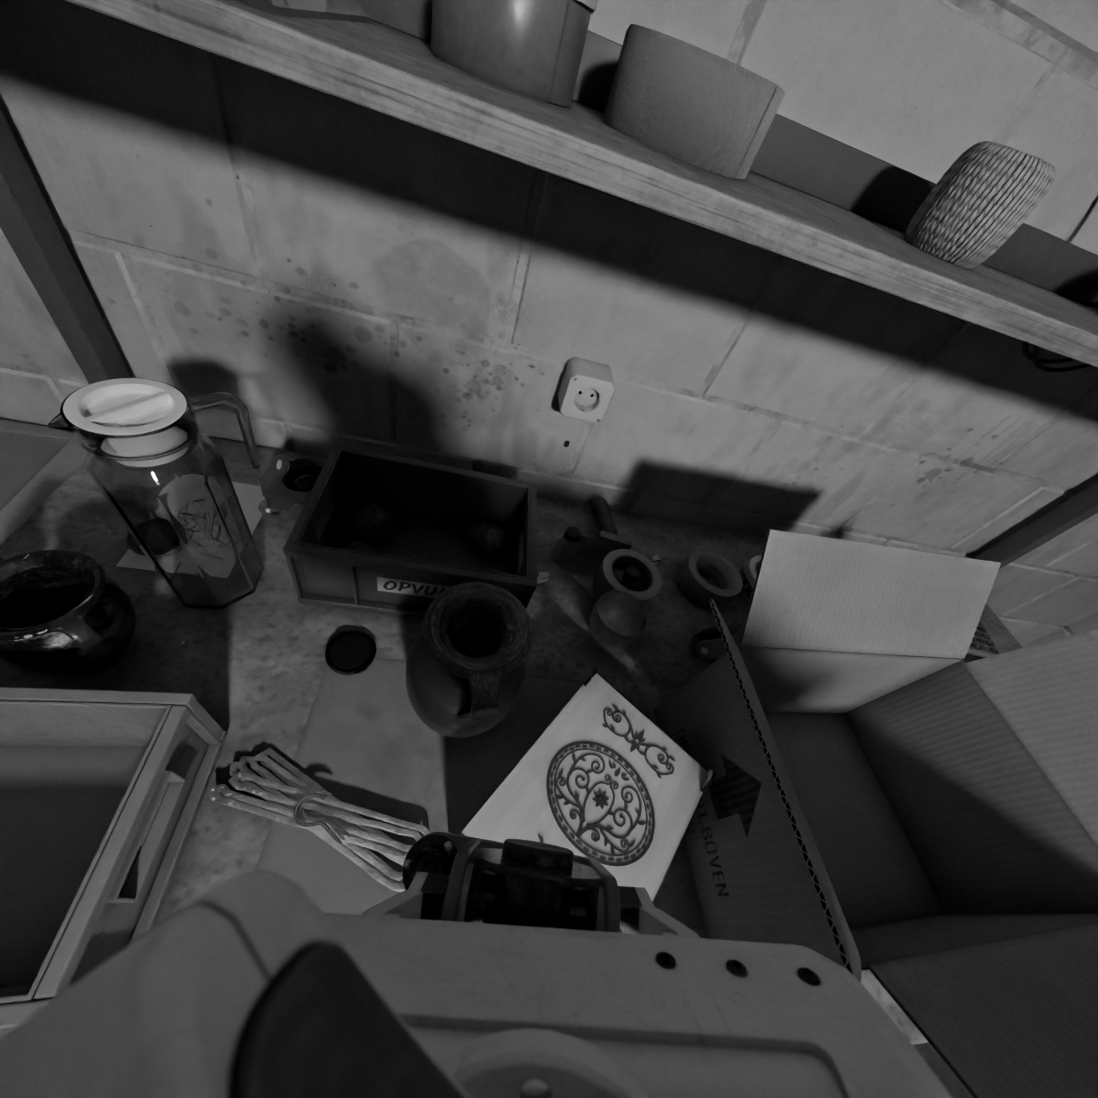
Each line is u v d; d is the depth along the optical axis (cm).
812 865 26.0
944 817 55.8
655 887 38.8
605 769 44.1
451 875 17.0
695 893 49.1
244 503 65.4
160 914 37.3
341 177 48.0
